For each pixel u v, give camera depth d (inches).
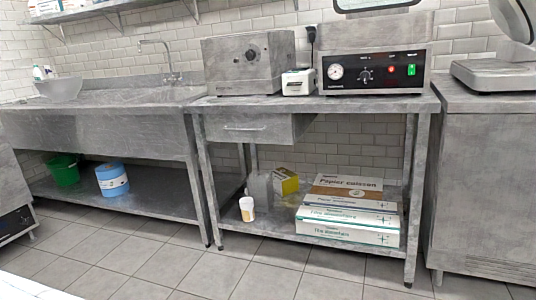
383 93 45.76
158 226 80.71
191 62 84.31
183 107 56.59
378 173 75.21
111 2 74.07
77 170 96.90
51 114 72.76
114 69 96.12
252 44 53.15
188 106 56.07
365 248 53.84
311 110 47.32
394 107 42.49
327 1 65.72
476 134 39.76
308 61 71.96
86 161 114.75
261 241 70.50
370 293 53.35
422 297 51.44
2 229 71.91
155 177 93.55
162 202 77.76
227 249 68.95
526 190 39.89
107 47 94.00
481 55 58.72
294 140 52.24
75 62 101.74
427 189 53.94
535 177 38.97
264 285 57.67
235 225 64.14
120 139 68.11
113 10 82.48
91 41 95.66
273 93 58.70
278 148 83.53
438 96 46.90
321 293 54.49
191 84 86.00
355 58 45.31
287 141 51.64
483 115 38.69
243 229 63.45
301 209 59.73
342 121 74.02
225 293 56.72
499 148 39.33
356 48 44.95
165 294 57.87
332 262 61.64
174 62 86.46
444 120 42.04
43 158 104.34
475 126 39.48
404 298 51.62
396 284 54.61
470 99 39.81
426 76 42.66
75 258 71.04
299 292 55.23
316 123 76.76
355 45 44.77
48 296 12.85
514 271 46.14
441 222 45.74
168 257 68.22
